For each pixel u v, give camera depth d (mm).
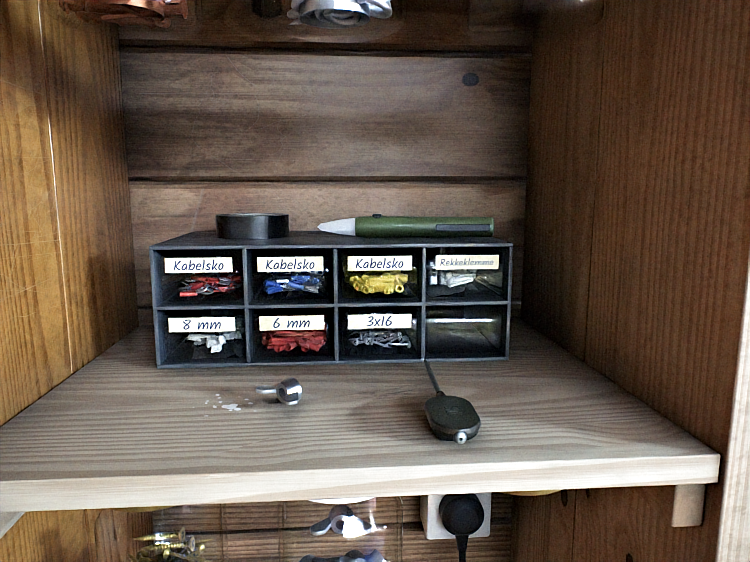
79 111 442
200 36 536
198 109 546
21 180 356
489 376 414
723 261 290
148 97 541
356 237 486
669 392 338
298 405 359
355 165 566
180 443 305
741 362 281
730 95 283
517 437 312
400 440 309
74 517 422
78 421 335
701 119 306
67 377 414
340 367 435
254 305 430
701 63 305
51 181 394
